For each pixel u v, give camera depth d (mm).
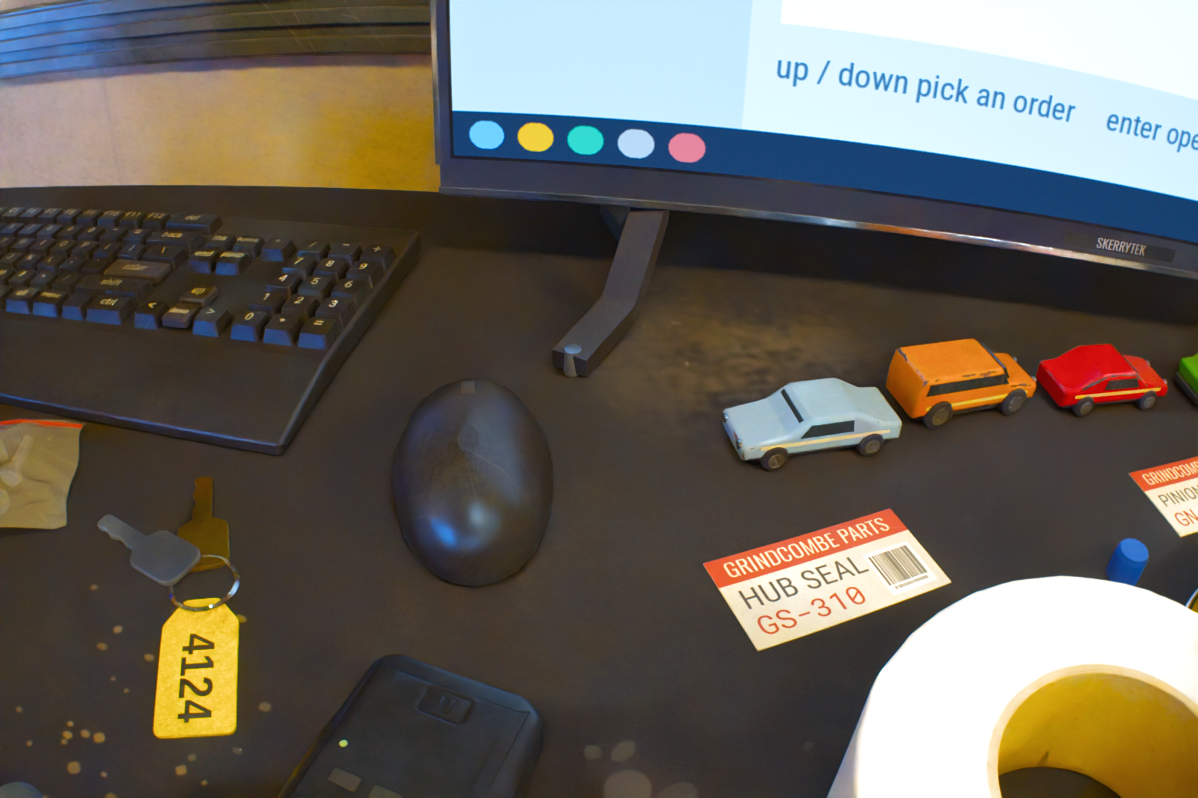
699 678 311
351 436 408
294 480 383
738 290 520
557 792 273
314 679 302
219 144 936
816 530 370
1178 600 334
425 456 346
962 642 255
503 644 320
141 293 464
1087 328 506
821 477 396
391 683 272
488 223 578
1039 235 455
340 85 886
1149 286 556
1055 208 444
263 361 426
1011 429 426
